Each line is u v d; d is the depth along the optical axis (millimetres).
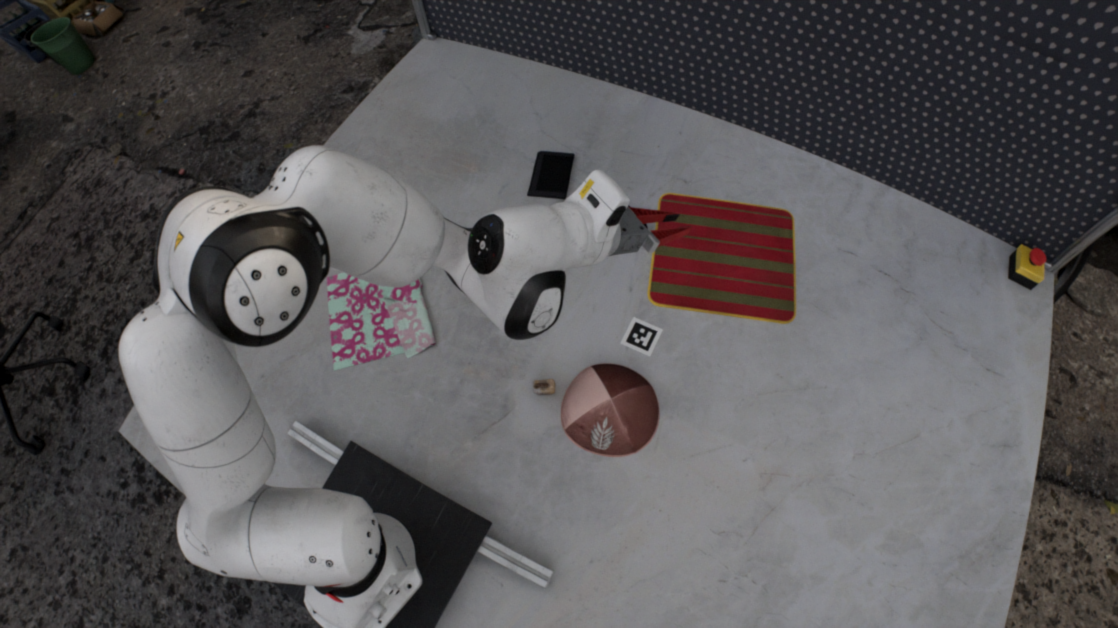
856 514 903
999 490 889
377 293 1145
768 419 989
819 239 1145
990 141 948
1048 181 931
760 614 846
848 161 1207
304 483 982
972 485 900
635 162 1255
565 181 1230
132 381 403
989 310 1050
